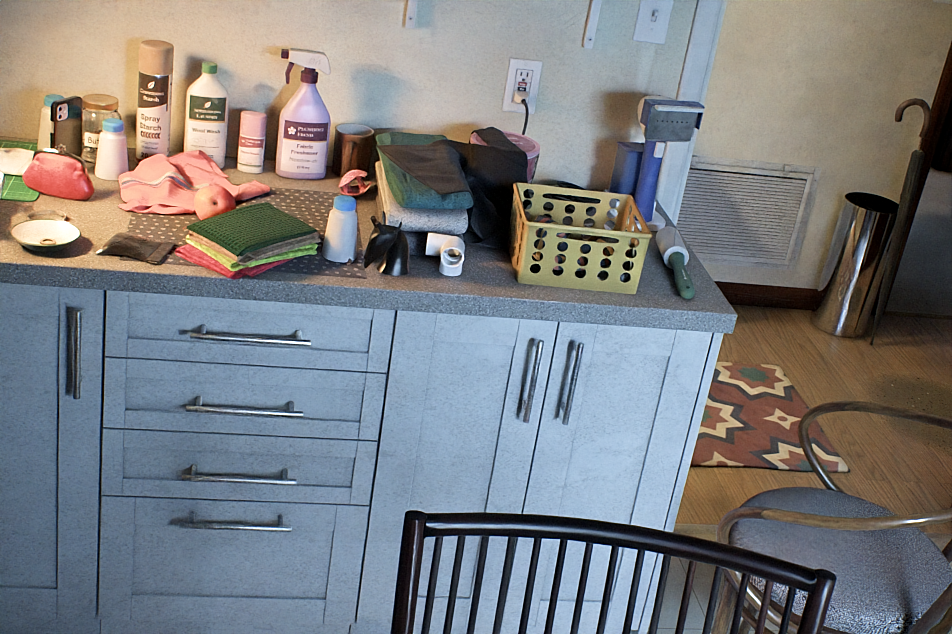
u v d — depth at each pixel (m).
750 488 3.475
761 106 4.289
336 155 2.582
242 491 2.327
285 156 2.522
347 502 2.372
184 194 2.337
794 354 4.296
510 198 2.426
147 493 2.298
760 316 4.542
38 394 2.188
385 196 2.384
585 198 2.636
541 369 2.307
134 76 2.522
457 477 2.393
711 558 1.448
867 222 4.305
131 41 2.492
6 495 2.266
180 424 2.246
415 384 2.281
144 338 2.168
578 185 2.769
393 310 2.210
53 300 2.108
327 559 2.432
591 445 2.407
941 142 6.558
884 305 4.403
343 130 2.612
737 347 4.278
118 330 2.149
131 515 2.314
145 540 2.351
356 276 2.171
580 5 2.594
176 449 2.276
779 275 4.590
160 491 2.301
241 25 2.510
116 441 2.242
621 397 2.369
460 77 2.623
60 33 2.465
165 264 2.102
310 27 2.532
